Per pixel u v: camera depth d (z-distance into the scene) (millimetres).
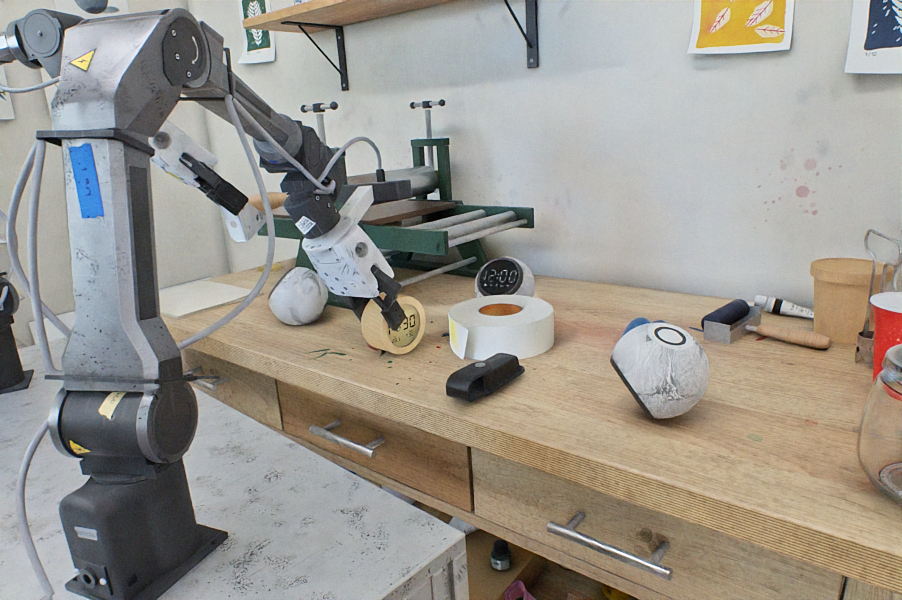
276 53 1703
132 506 436
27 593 455
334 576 456
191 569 472
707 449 613
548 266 1318
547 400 743
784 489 540
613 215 1193
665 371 627
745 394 724
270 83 1753
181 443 455
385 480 910
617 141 1150
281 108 1750
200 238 2051
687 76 1042
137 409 425
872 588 511
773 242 1023
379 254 830
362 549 484
